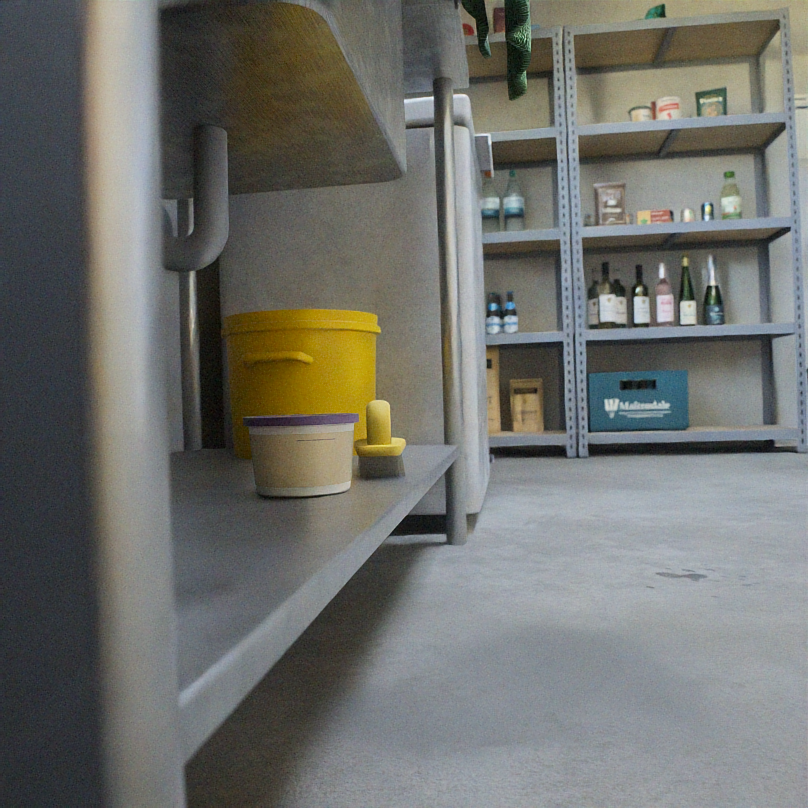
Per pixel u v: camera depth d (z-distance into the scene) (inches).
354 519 19.91
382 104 31.81
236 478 31.83
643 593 36.45
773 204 124.96
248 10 22.06
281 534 17.95
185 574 13.93
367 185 54.39
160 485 6.95
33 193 3.83
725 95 117.02
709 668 26.14
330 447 24.85
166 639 6.95
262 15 22.40
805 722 21.42
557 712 23.04
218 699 8.84
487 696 24.51
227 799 18.39
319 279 55.05
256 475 25.41
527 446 132.16
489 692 24.84
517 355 132.23
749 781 18.30
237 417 43.09
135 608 6.62
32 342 3.80
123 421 6.58
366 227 54.44
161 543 6.94
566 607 34.57
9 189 3.64
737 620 31.48
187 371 52.93
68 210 4.15
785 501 64.00
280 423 24.21
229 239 56.13
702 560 43.01
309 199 55.10
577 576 40.42
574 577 40.22
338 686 25.79
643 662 27.05
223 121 30.92
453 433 49.97
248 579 13.41
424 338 53.87
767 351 124.94
